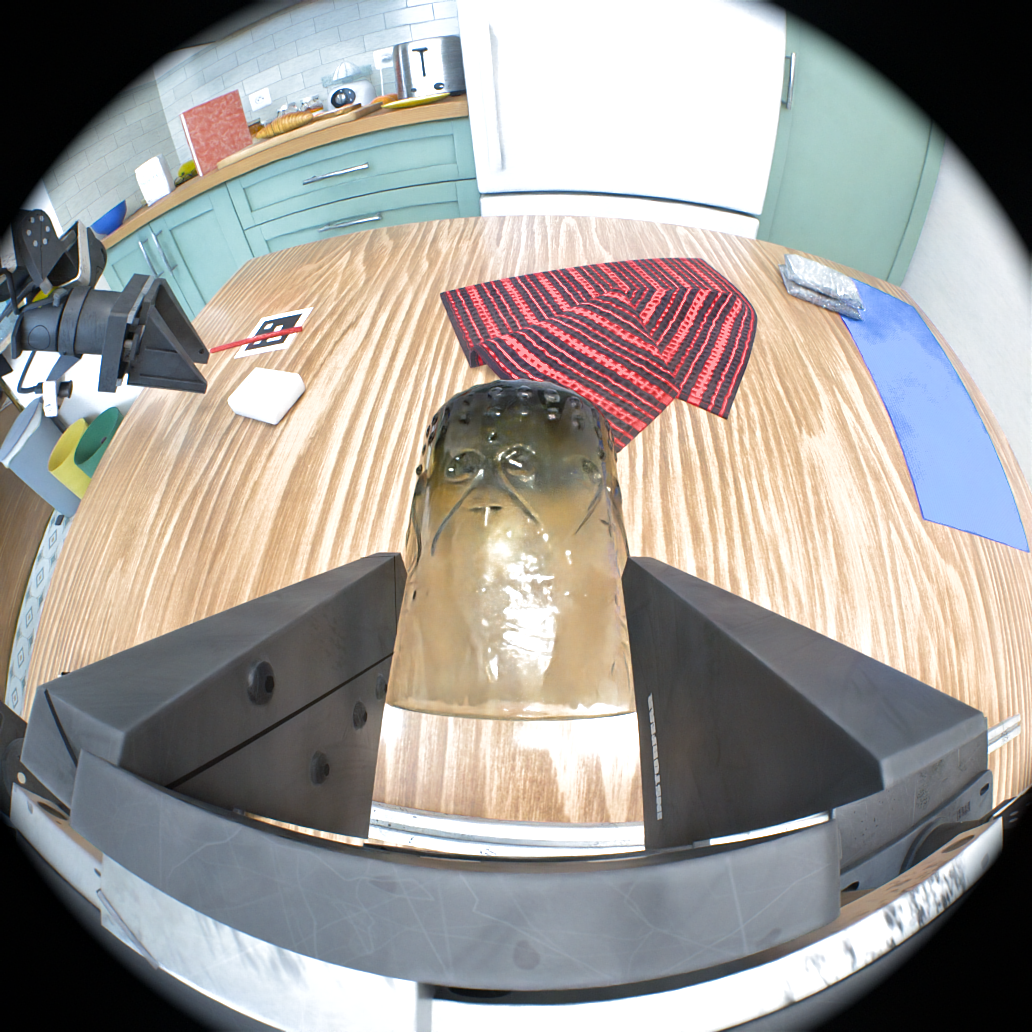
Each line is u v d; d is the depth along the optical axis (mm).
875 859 136
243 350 454
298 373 413
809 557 278
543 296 442
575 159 631
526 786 223
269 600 67
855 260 746
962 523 273
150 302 226
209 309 542
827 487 306
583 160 631
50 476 1093
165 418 410
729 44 329
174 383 289
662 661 82
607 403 355
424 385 383
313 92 787
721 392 358
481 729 241
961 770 152
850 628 248
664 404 351
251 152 583
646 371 365
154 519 334
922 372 384
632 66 430
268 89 722
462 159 693
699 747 59
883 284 516
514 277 468
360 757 80
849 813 165
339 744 70
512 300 439
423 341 418
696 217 708
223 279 901
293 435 367
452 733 240
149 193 630
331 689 69
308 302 492
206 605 288
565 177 668
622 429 340
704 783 54
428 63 565
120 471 376
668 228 554
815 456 322
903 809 154
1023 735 154
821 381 370
